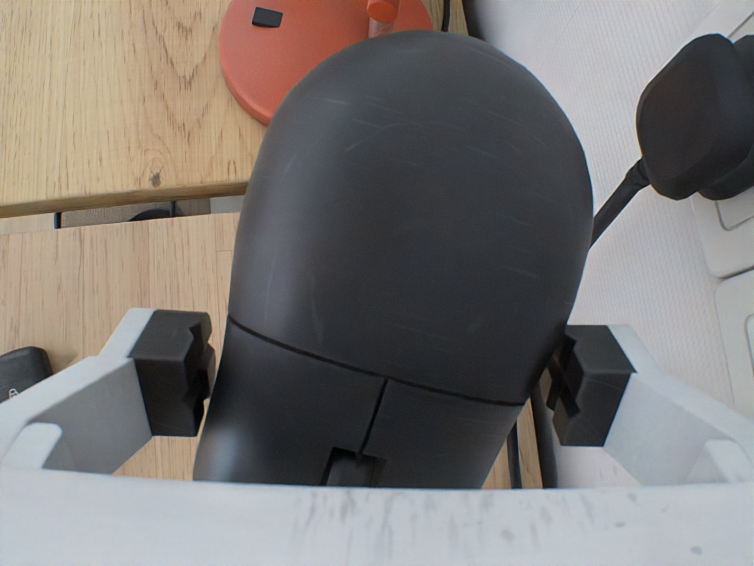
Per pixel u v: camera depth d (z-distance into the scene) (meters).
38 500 0.051
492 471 0.317
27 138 0.341
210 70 0.361
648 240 0.217
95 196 0.339
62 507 0.050
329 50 0.343
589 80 0.250
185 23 0.368
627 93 0.220
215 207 1.063
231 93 0.353
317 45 0.343
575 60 0.261
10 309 0.316
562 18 0.269
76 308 0.320
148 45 0.362
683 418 0.081
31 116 0.344
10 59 0.353
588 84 0.252
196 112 0.353
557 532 0.051
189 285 0.328
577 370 0.092
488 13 0.378
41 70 0.352
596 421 0.094
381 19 0.317
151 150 0.345
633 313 0.233
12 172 0.335
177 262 0.330
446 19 0.373
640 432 0.089
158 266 0.329
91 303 0.321
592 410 0.093
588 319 0.277
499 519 0.053
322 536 0.050
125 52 0.360
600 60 0.238
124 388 0.085
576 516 0.053
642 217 0.220
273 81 0.340
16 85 0.349
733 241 0.156
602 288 0.259
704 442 0.078
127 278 0.326
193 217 0.338
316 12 0.349
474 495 0.056
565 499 0.056
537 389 0.355
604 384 0.090
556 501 0.056
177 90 0.356
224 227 0.338
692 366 0.194
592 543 0.050
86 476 0.055
